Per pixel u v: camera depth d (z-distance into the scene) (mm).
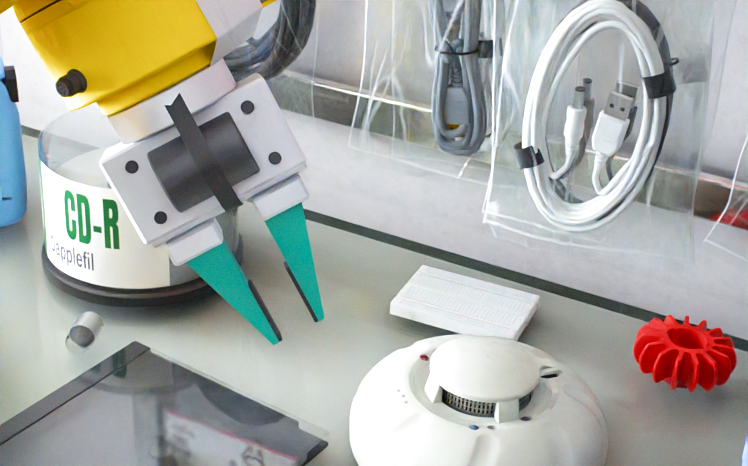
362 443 641
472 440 615
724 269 807
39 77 1040
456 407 638
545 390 655
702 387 714
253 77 583
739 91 753
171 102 551
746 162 770
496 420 631
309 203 954
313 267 596
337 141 916
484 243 890
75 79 537
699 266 815
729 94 757
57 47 539
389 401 644
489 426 627
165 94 550
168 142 562
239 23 560
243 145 554
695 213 777
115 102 555
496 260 891
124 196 566
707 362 706
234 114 565
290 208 587
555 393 651
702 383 713
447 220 898
